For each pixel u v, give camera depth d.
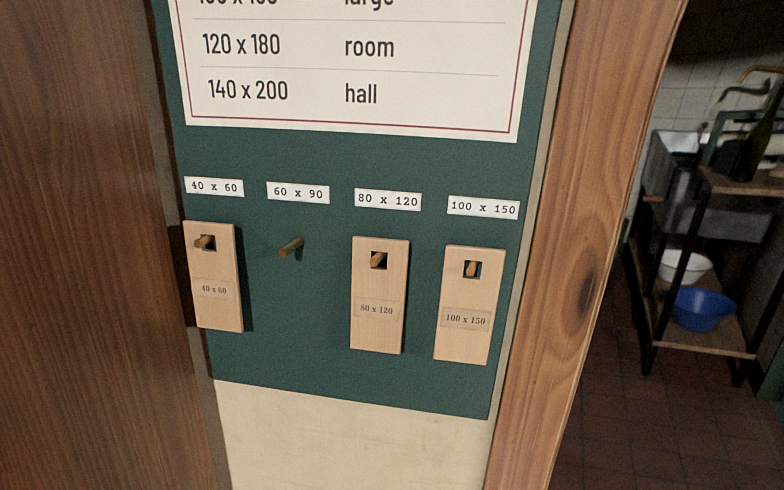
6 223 0.456
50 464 0.555
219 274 0.688
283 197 0.646
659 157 3.368
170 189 0.693
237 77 0.581
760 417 2.741
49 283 0.513
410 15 0.513
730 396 2.875
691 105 3.553
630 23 0.479
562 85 0.516
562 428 0.735
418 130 0.570
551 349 0.672
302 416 0.852
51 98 0.474
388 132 0.578
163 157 0.671
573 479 2.407
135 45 0.603
